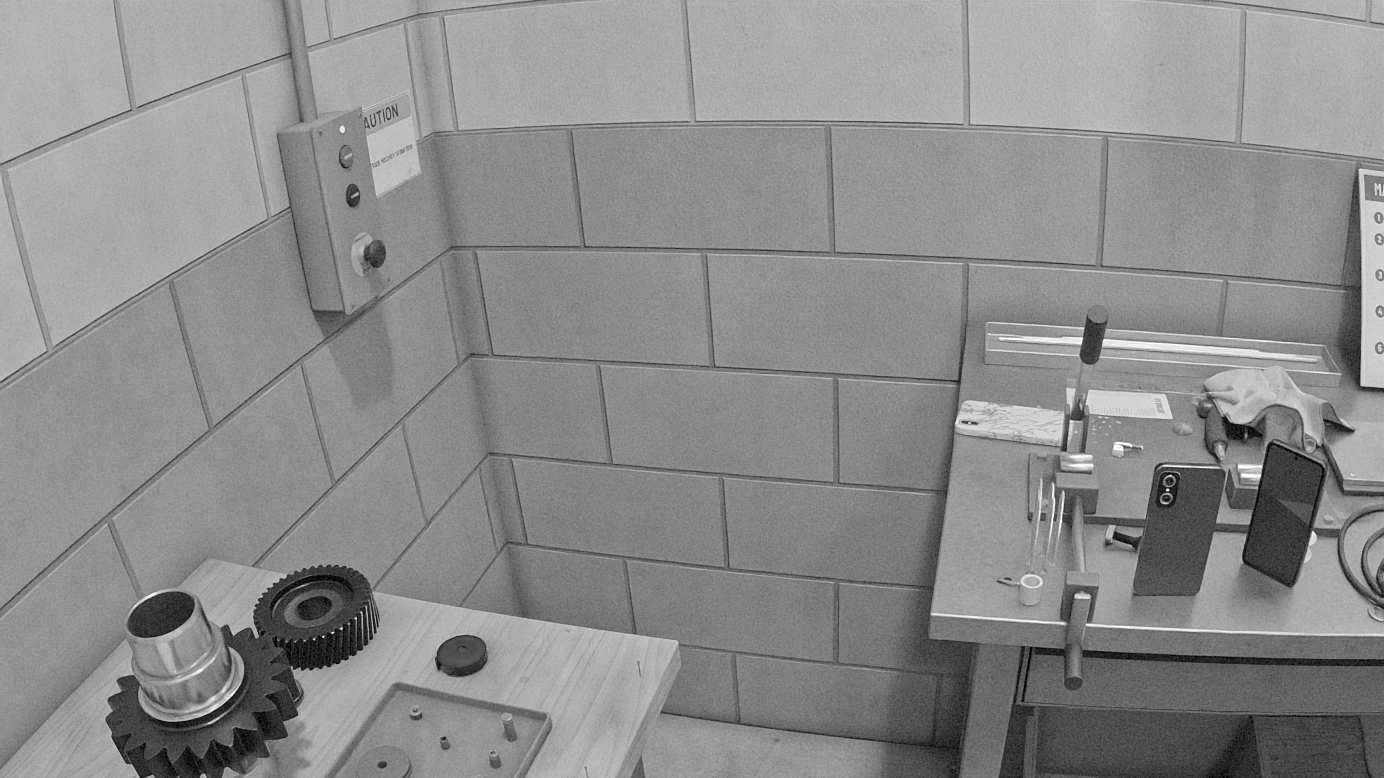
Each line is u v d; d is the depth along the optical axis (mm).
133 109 986
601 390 1767
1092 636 888
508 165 1620
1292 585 877
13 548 861
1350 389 1223
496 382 1825
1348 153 1214
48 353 904
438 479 1728
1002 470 1138
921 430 1627
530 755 842
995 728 1022
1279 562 887
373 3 1415
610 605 1994
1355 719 1517
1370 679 870
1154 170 1327
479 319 1773
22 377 870
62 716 897
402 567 1625
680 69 1468
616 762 846
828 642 1882
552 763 848
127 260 1008
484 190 1654
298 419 1343
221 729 737
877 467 1681
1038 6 1275
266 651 827
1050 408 1257
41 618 896
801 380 1649
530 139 1588
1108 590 925
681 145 1524
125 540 1026
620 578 1953
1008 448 1180
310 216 1284
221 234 1161
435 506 1722
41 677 891
